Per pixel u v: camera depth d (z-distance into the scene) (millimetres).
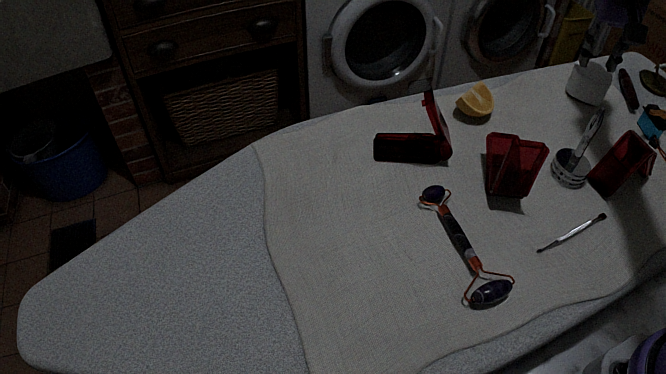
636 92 613
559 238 417
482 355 346
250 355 352
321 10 1373
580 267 399
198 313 379
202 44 1280
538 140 527
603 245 415
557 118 559
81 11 1026
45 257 1421
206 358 350
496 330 360
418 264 410
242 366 346
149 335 362
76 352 347
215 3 1195
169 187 1647
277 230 439
